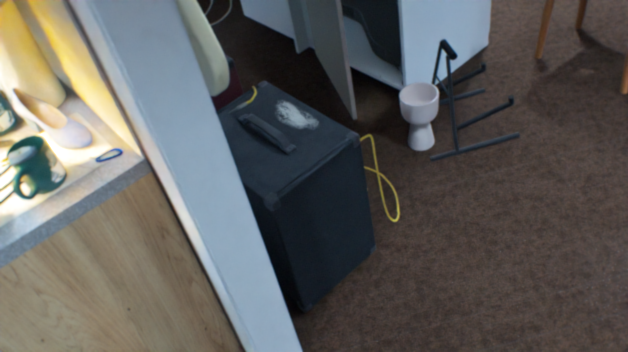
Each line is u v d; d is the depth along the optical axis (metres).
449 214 2.172
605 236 1.988
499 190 2.213
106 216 1.275
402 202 2.254
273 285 1.517
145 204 1.329
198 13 1.291
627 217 2.027
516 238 2.045
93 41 0.945
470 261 2.010
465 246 2.057
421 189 2.285
